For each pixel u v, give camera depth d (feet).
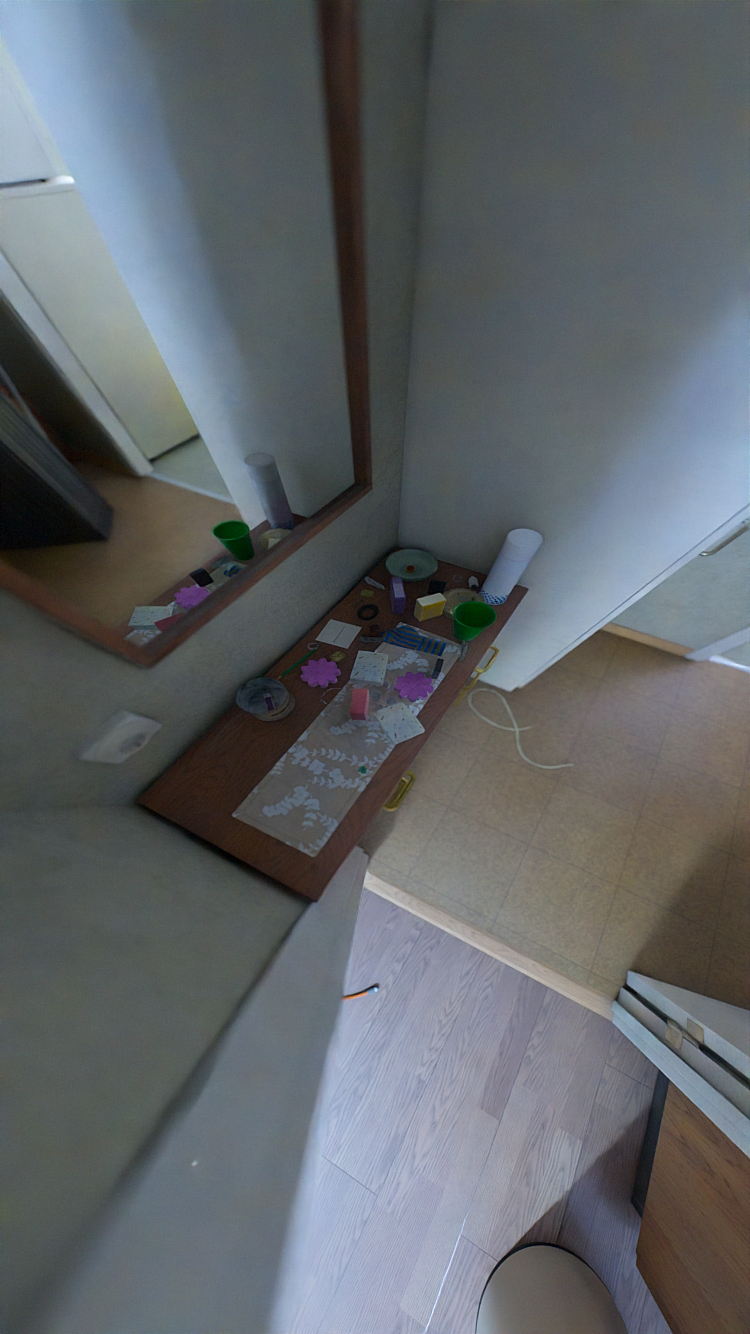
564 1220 2.825
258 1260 0.532
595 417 1.794
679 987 3.561
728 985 3.575
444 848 4.169
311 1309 2.605
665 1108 2.986
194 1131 0.624
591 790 4.534
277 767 2.187
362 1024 3.388
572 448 1.967
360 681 2.460
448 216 1.409
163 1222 0.500
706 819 4.377
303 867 1.920
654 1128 3.027
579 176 1.206
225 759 2.213
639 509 2.106
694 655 5.478
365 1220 2.810
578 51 1.027
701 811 4.424
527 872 4.056
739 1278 2.162
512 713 5.066
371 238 1.331
